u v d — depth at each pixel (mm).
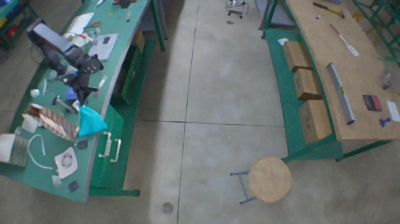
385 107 805
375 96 826
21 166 640
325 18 1178
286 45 1785
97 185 771
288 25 2152
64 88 846
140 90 1636
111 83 858
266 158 1035
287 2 1279
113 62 917
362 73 919
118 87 1526
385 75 844
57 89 845
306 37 1048
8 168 627
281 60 1822
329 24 1141
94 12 1184
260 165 1017
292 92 1638
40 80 881
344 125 752
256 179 981
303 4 1251
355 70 926
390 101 827
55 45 524
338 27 1136
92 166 698
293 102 1588
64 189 614
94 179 748
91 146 705
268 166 1013
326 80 875
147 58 1816
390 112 789
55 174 639
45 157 671
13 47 2354
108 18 1124
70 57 550
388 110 795
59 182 611
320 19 1161
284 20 2182
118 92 1533
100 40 988
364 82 884
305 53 1730
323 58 953
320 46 1003
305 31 1066
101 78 869
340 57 970
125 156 1360
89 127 699
